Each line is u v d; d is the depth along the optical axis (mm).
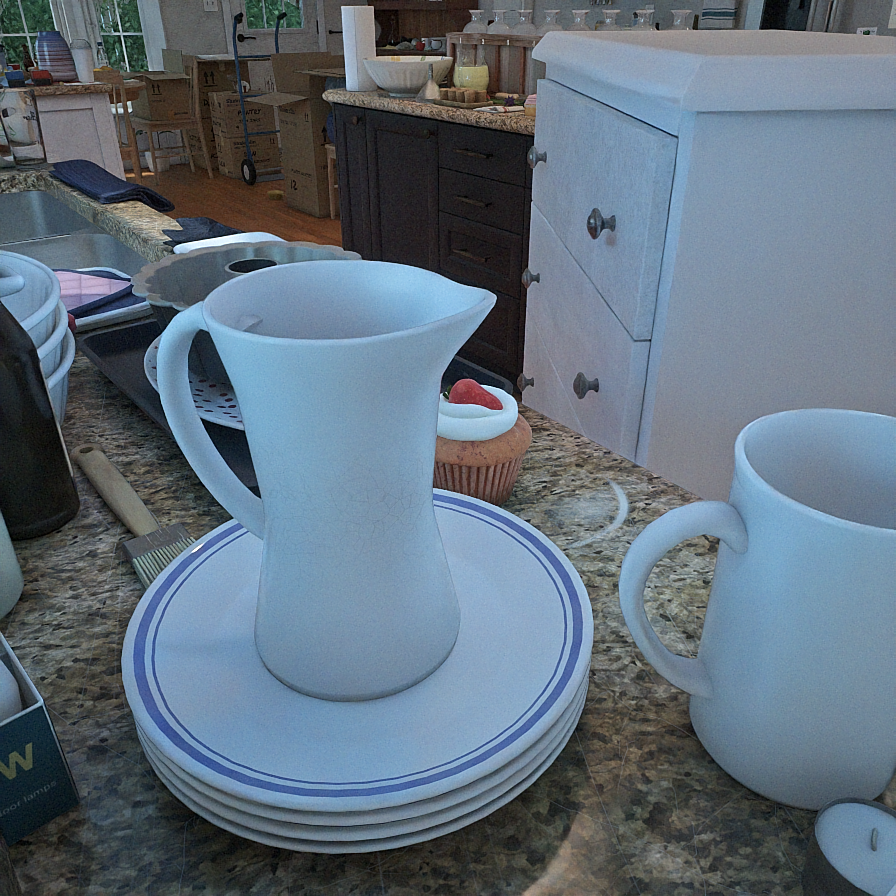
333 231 4769
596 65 922
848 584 254
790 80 648
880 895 252
